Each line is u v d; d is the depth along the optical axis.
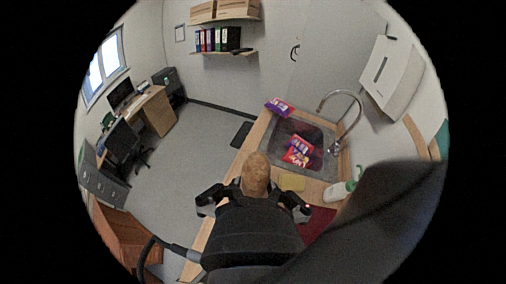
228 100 1.793
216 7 0.539
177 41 1.038
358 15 0.167
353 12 0.170
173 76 1.446
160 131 1.385
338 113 0.706
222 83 1.563
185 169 1.289
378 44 0.190
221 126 1.786
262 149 0.552
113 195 0.488
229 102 1.821
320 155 0.605
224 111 2.003
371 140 0.384
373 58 0.259
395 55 0.116
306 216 0.110
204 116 1.880
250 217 0.065
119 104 0.714
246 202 0.109
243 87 1.525
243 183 0.189
